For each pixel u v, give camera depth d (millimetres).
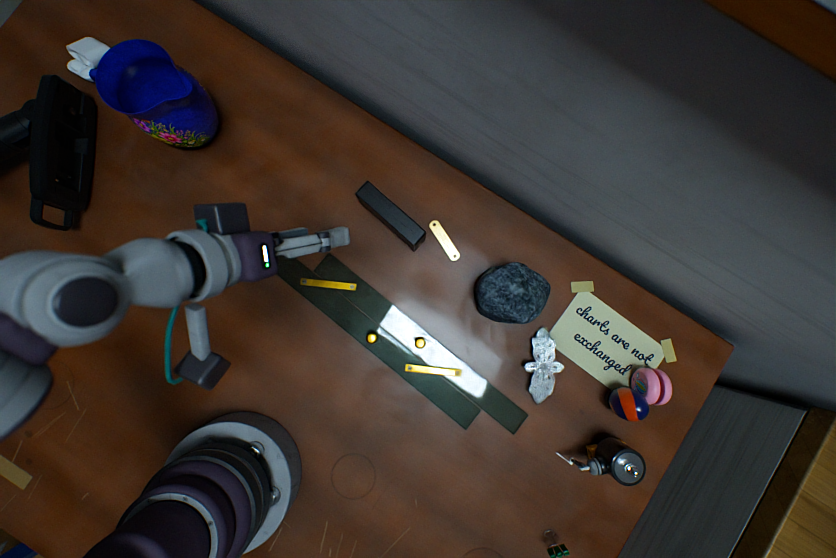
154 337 512
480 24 295
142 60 451
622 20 227
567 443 515
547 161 414
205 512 352
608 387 523
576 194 441
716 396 725
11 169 527
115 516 491
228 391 509
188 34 551
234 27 554
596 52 257
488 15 283
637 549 685
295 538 495
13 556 909
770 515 531
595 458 469
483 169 528
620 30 234
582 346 527
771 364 550
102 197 527
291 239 276
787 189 266
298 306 521
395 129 548
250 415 493
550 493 509
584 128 332
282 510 453
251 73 548
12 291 143
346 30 415
